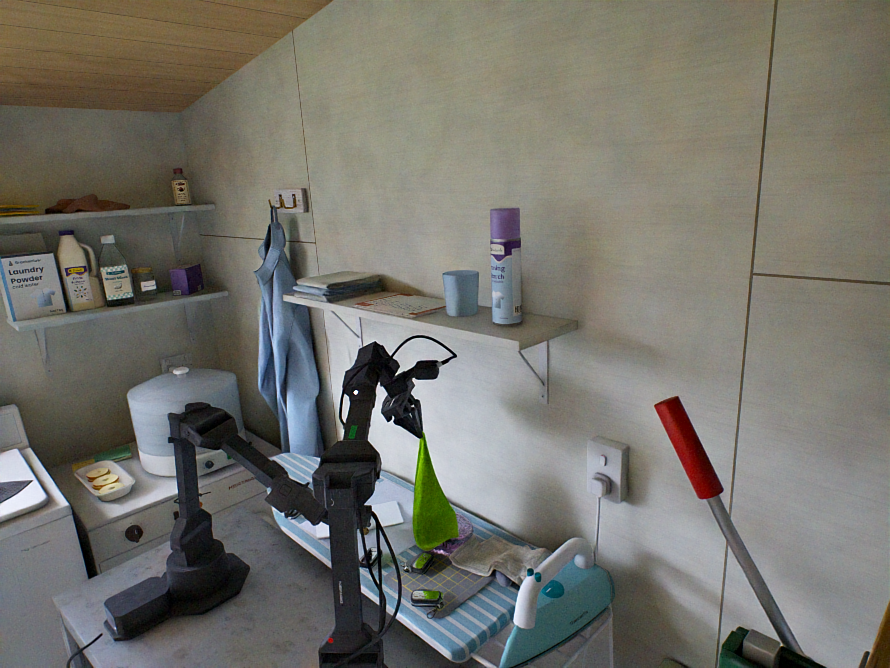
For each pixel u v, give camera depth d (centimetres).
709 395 94.2
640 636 115.3
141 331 217.8
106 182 202.2
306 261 174.6
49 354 198.1
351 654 94.1
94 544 158.4
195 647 115.6
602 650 123.4
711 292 90.3
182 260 224.4
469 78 115.0
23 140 184.2
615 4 91.1
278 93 165.2
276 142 171.8
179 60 163.5
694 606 104.9
